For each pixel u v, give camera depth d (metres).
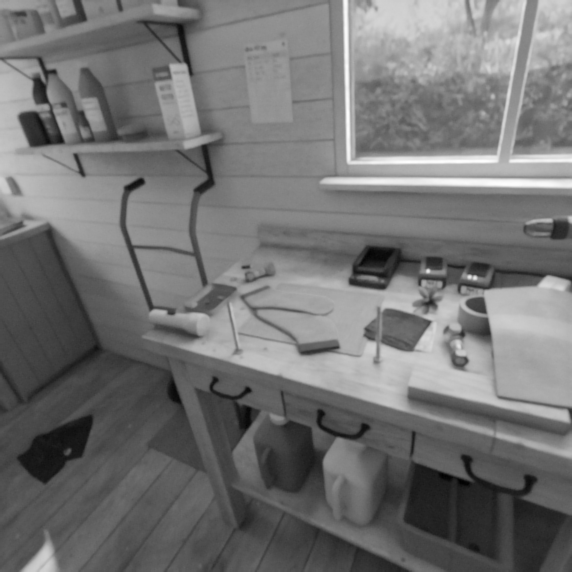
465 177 0.990
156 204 1.569
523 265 1.005
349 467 1.043
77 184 1.747
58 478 1.655
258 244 1.421
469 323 0.813
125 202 1.411
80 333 2.301
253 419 1.718
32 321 2.035
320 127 1.094
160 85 1.114
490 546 1.023
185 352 0.886
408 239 1.119
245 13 1.034
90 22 1.046
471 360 0.744
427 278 0.989
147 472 1.632
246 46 1.076
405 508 0.987
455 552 0.919
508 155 0.919
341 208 1.190
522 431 0.593
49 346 2.140
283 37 1.019
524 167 0.916
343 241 1.222
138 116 1.400
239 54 1.098
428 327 0.842
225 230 1.463
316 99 1.060
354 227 1.201
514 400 0.610
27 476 1.682
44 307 2.082
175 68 1.088
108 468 1.672
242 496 1.368
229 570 1.267
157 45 1.206
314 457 1.316
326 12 0.944
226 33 1.085
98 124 1.321
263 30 1.034
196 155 1.349
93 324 2.368
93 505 1.526
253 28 1.044
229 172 1.320
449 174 1.000
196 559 1.308
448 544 0.902
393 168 1.059
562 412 0.580
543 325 0.706
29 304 2.008
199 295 1.080
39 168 1.822
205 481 1.565
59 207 1.907
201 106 1.241
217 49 1.121
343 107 1.041
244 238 1.438
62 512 1.514
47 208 1.962
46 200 1.930
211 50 1.131
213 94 1.200
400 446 0.746
